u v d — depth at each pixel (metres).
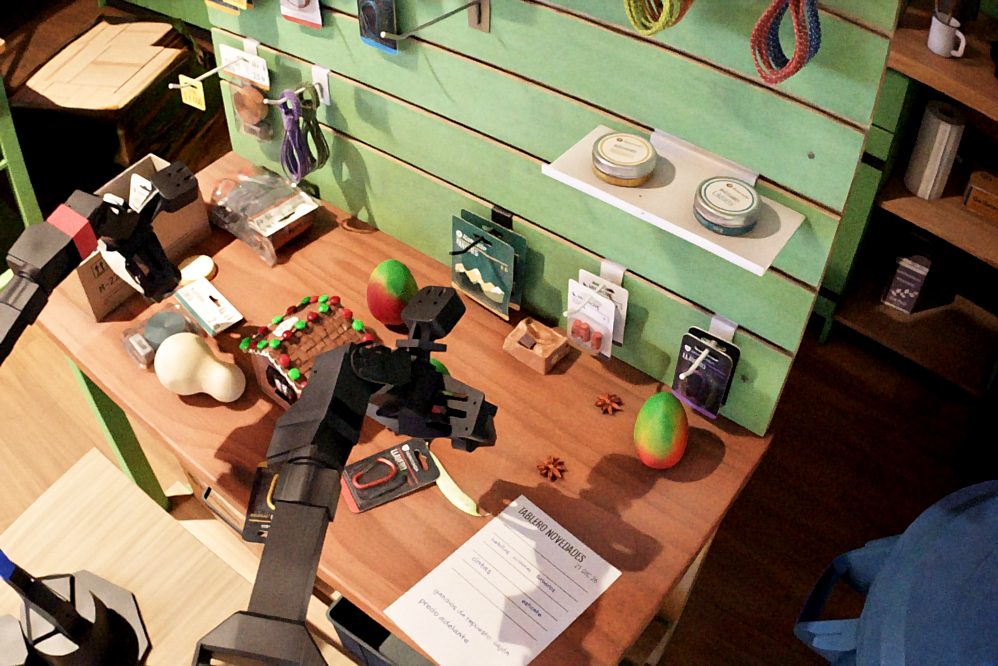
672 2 0.700
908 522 1.900
